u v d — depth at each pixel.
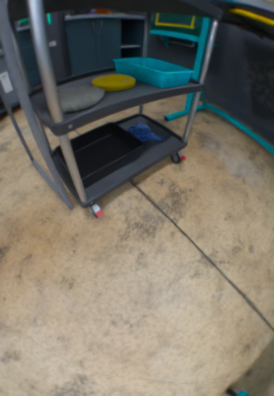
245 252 0.674
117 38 1.240
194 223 0.755
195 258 0.667
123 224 0.745
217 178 0.910
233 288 0.588
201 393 0.334
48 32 0.579
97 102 0.413
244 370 0.364
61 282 0.598
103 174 0.689
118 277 0.624
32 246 0.668
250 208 0.808
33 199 0.799
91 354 0.450
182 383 0.375
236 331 0.480
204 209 0.796
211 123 1.257
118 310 0.554
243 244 0.696
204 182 0.888
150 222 0.753
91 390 0.356
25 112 0.326
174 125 1.180
